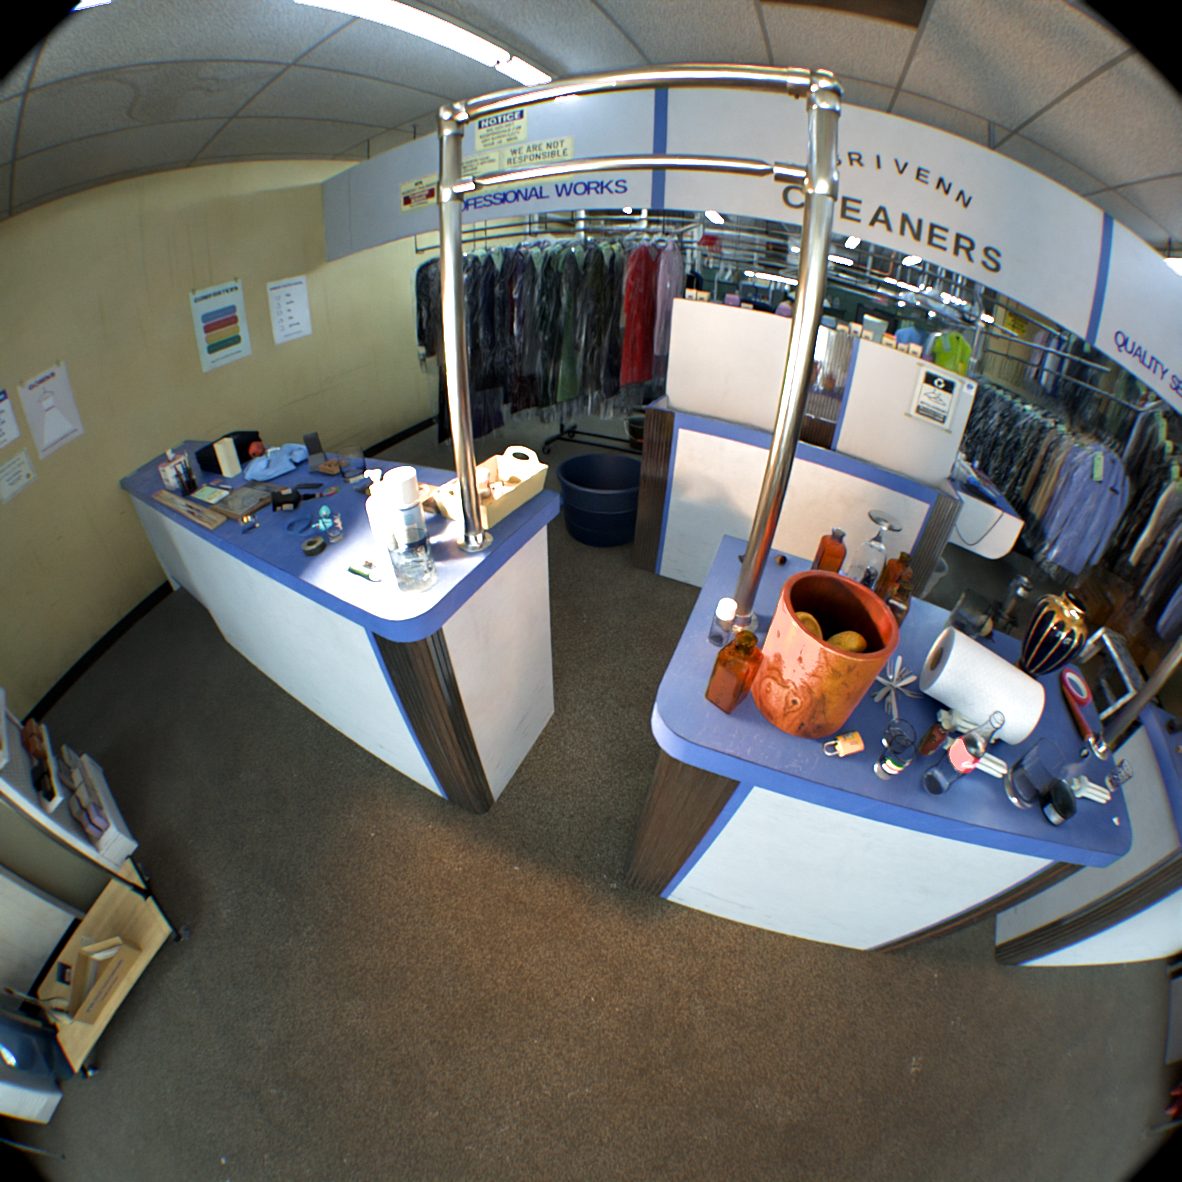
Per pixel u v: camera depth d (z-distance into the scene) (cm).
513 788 148.6
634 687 184.5
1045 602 58.3
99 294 97.8
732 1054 77.6
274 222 178.7
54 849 62.0
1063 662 54.7
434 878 121.1
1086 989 46.9
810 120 25.1
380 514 86.8
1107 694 102.4
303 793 137.8
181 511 115.1
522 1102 67.6
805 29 46.8
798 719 57.9
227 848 113.9
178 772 132.2
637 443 363.2
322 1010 79.9
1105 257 52.5
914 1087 52.8
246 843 117.5
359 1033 77.1
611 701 179.0
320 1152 40.9
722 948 104.9
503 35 73.3
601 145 139.7
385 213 199.2
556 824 138.9
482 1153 52.8
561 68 107.3
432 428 432.2
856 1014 79.9
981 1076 44.8
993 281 102.4
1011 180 62.4
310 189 184.6
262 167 140.5
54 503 122.7
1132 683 79.1
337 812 134.4
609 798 146.8
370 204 196.3
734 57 81.4
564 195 165.9
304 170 169.0
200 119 58.8
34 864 51.3
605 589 232.2
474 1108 64.5
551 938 109.0
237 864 110.4
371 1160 43.8
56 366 93.5
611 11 57.9
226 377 212.8
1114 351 77.4
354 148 171.8
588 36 77.3
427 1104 63.3
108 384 132.6
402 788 145.1
